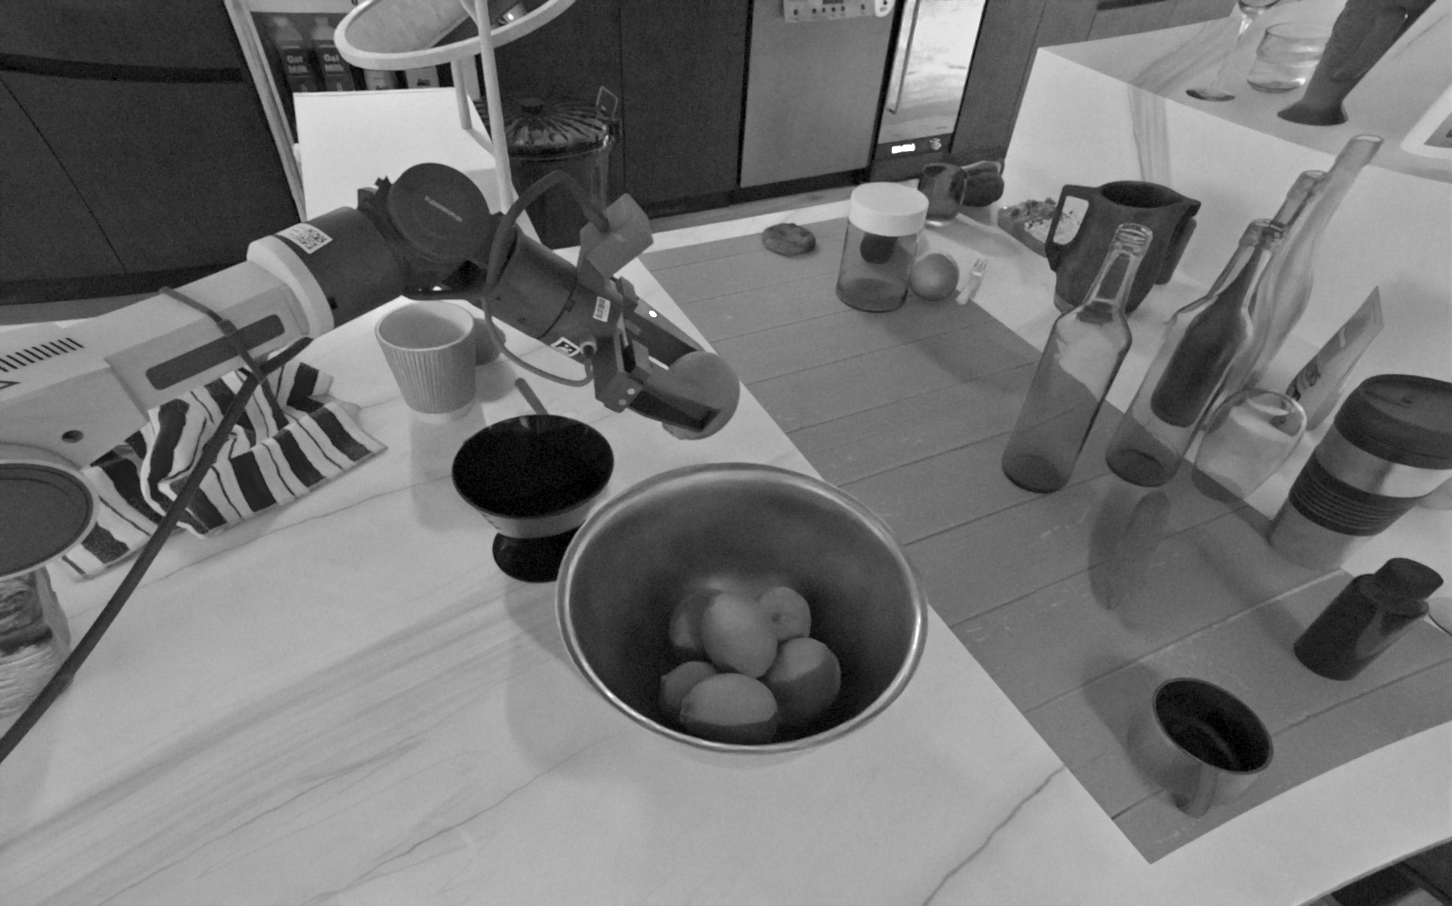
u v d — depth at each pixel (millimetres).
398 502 869
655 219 3301
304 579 788
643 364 544
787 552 770
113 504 831
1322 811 681
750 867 613
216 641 733
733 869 611
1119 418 1050
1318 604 839
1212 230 1289
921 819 648
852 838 633
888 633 675
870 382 1079
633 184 3098
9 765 655
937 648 769
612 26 2728
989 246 1390
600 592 697
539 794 645
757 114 3155
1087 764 691
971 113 3622
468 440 779
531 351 1088
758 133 3206
